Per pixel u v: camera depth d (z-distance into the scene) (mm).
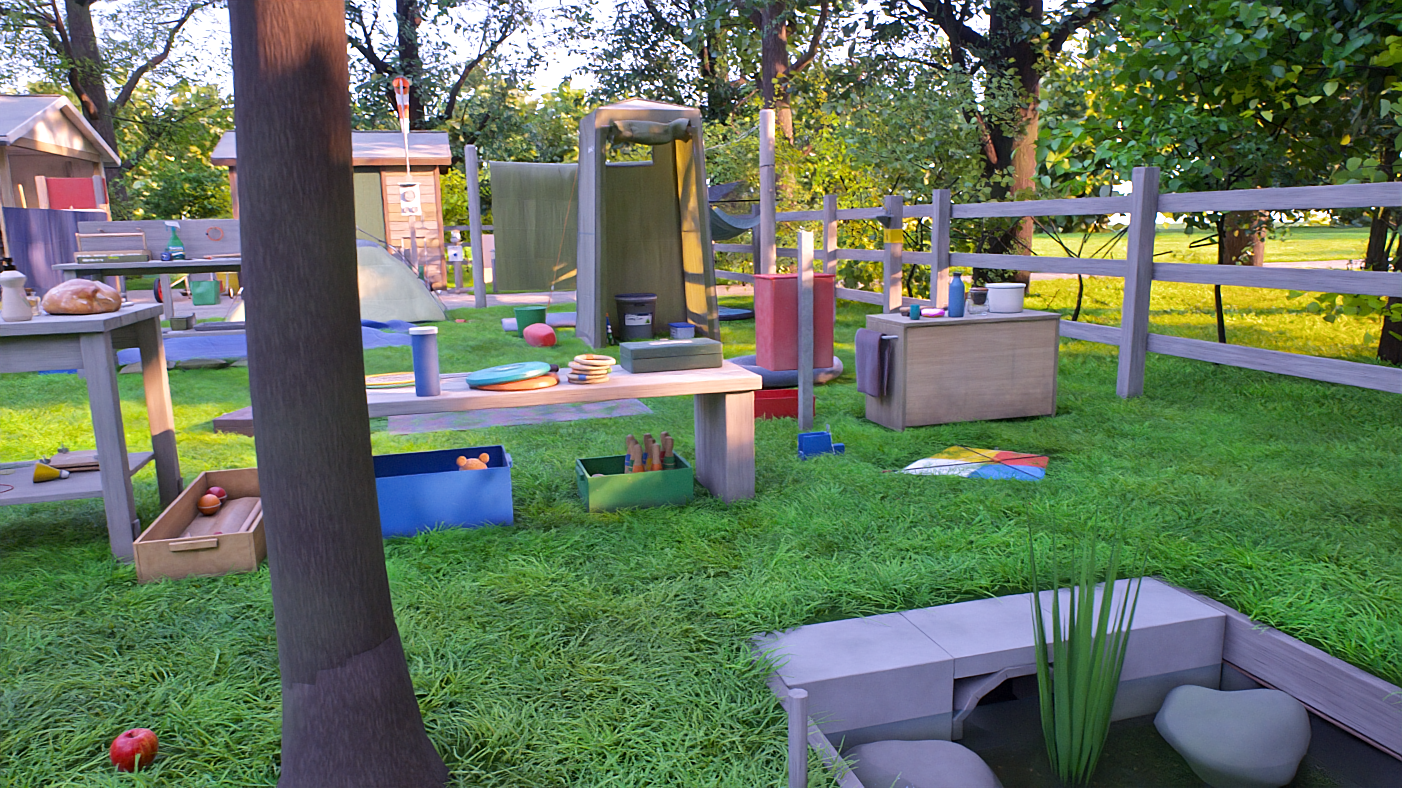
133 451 3982
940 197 6262
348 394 1380
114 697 1899
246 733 1705
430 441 4146
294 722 1430
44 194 10007
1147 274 4564
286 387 1331
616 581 2435
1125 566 2513
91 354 2597
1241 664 2181
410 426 4518
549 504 3127
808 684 1929
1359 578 2334
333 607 1399
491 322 9240
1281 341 6517
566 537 2805
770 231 8097
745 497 3104
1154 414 4336
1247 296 10331
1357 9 4794
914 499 3087
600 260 6956
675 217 7973
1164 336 4526
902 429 4146
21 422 4741
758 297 4159
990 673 2066
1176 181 5252
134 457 3081
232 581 2512
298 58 1256
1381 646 1977
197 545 2559
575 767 1590
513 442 3993
